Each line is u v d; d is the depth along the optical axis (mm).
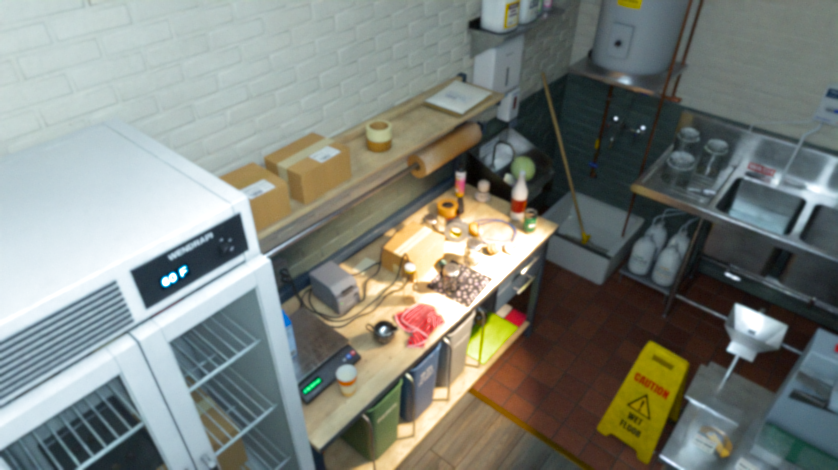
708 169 3479
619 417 2939
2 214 1245
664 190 3287
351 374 2140
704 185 3334
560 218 4368
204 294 1305
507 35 2740
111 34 1556
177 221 1234
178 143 1849
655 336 3585
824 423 1890
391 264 2661
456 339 2857
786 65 3120
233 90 1928
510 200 3275
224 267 1350
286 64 2056
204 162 1955
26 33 1401
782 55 3109
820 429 1910
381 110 2578
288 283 2546
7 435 1047
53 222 1225
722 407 2134
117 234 1195
